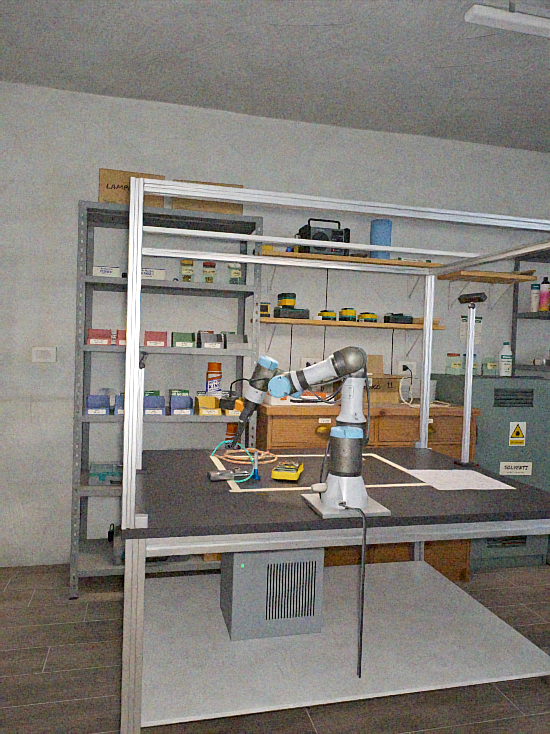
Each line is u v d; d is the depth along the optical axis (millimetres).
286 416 2566
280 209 3089
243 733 1668
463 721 1756
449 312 3360
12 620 2289
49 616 2332
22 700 1785
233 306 3048
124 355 2921
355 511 1435
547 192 3489
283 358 3126
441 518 1472
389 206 1403
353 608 1998
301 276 3133
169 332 2972
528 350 3500
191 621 1864
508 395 2977
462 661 1678
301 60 2454
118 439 2930
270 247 2875
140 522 1285
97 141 2851
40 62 2532
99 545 2812
